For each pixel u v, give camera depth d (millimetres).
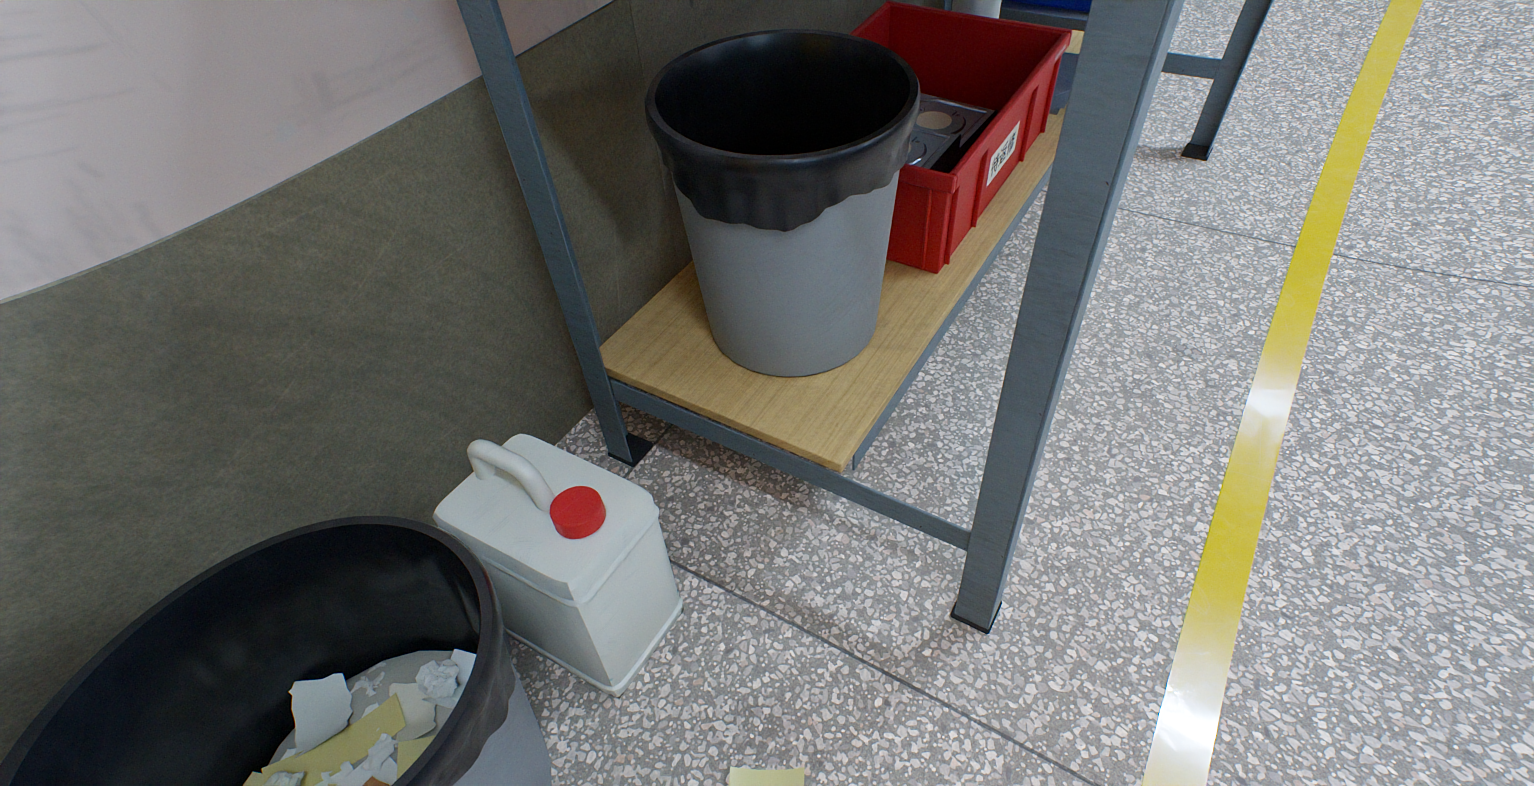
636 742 852
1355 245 1369
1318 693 868
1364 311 1260
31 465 639
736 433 921
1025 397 653
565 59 920
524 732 723
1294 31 1896
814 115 945
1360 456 1074
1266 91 1728
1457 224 1389
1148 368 1197
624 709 877
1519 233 1362
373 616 761
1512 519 1007
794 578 976
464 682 763
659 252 1198
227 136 663
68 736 598
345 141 740
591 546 740
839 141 951
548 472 802
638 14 996
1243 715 853
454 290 892
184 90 633
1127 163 510
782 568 986
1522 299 1260
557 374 1090
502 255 934
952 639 916
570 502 746
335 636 758
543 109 916
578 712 877
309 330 765
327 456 829
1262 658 893
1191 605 935
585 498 749
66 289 615
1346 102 1674
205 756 688
